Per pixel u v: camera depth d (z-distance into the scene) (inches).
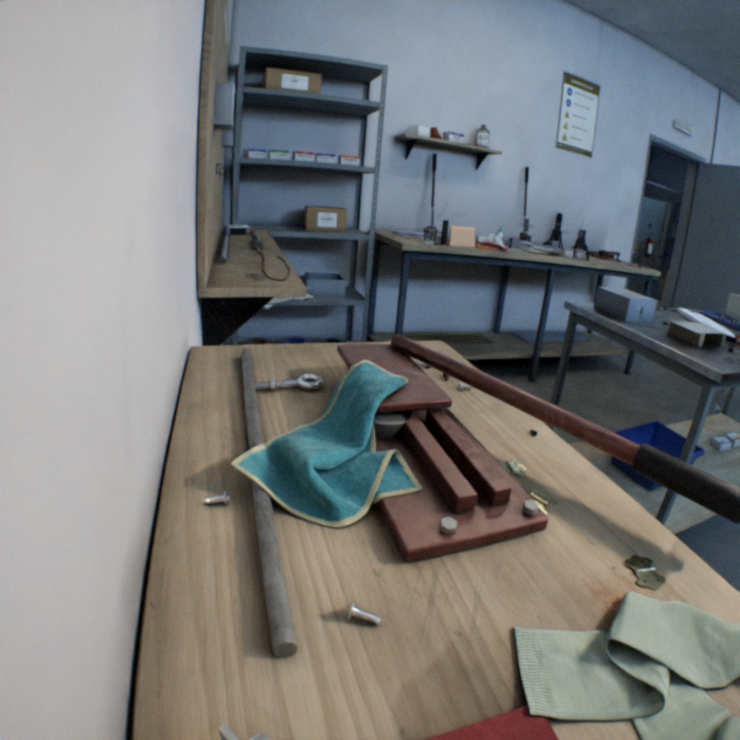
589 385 128.93
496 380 21.03
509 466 18.81
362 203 119.74
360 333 133.01
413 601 12.02
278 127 105.94
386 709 8.90
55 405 6.51
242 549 13.22
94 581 7.53
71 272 7.33
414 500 15.50
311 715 8.60
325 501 14.87
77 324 7.71
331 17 99.45
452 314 140.57
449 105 116.95
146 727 7.60
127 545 10.38
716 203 149.35
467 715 8.81
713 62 122.92
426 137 110.73
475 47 112.79
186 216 27.07
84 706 5.79
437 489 16.20
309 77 92.72
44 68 5.24
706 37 107.08
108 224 9.70
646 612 10.97
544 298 119.67
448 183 125.14
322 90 105.80
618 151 139.27
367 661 10.09
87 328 8.33
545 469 18.98
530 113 124.83
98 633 7.23
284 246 117.30
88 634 6.71
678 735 7.56
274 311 122.60
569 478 18.39
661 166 365.36
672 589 12.28
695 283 163.23
